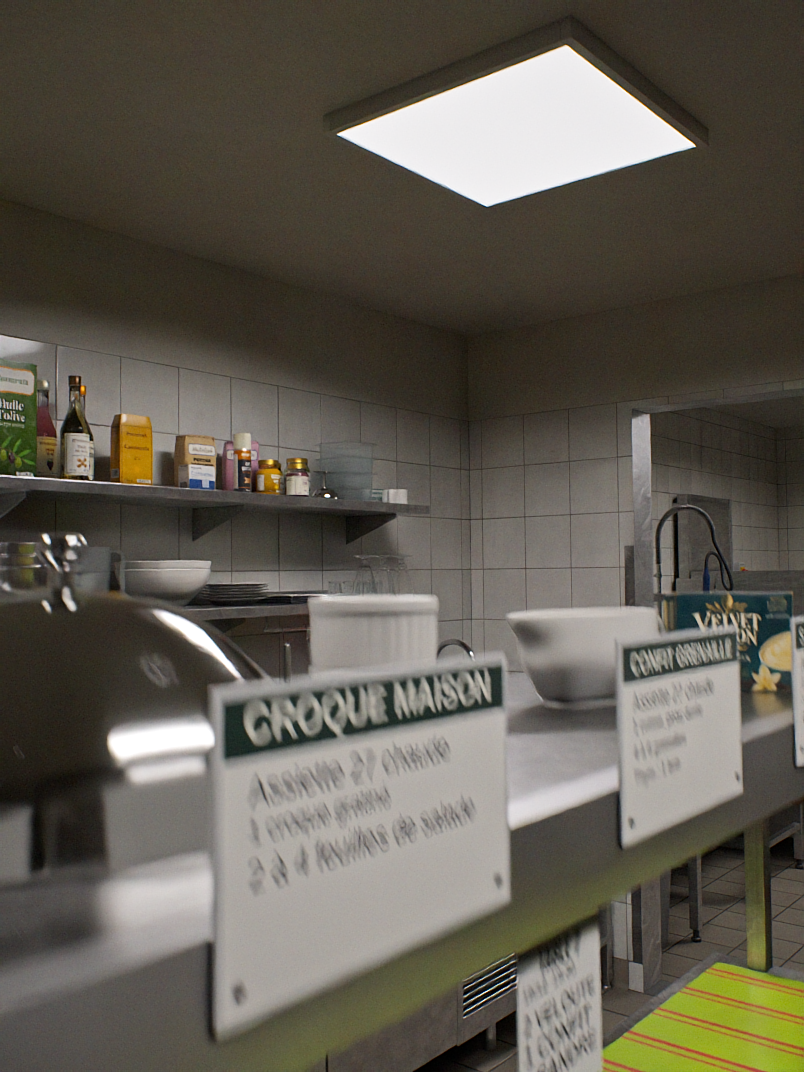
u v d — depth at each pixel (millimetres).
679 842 555
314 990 327
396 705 363
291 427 3373
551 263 3196
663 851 540
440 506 3996
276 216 2748
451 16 1769
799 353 3325
